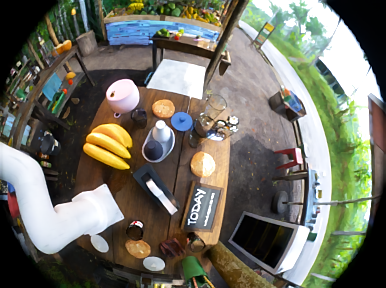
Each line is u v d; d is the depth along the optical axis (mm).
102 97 1243
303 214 739
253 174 1445
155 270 217
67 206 105
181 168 357
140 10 1005
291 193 1560
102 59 1441
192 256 268
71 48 442
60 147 876
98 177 281
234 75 2035
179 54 1865
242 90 1924
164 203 267
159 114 380
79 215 120
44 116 597
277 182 1525
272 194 1437
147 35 1570
